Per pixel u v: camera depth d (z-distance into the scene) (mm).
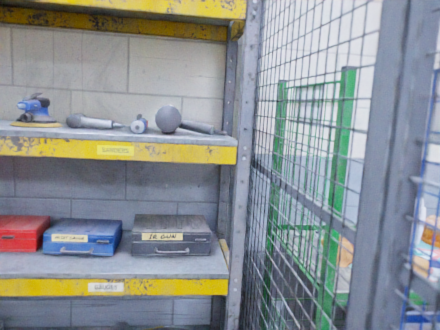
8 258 1181
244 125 1106
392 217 500
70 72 1402
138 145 1078
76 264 1168
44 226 1316
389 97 507
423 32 462
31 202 1454
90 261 1196
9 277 1088
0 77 1375
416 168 487
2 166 1421
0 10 1313
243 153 1118
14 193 1441
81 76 1408
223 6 1051
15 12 1320
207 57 1454
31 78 1388
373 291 537
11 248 1226
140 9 1025
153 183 1501
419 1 462
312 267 1147
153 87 1446
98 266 1164
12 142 1035
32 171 1437
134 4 1021
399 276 508
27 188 1444
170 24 1389
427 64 468
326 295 950
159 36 1410
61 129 1129
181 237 1267
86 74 1409
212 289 1172
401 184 488
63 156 1057
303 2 1468
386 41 520
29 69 1383
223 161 1116
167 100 1460
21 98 1394
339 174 906
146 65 1431
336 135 906
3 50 1363
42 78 1393
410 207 495
